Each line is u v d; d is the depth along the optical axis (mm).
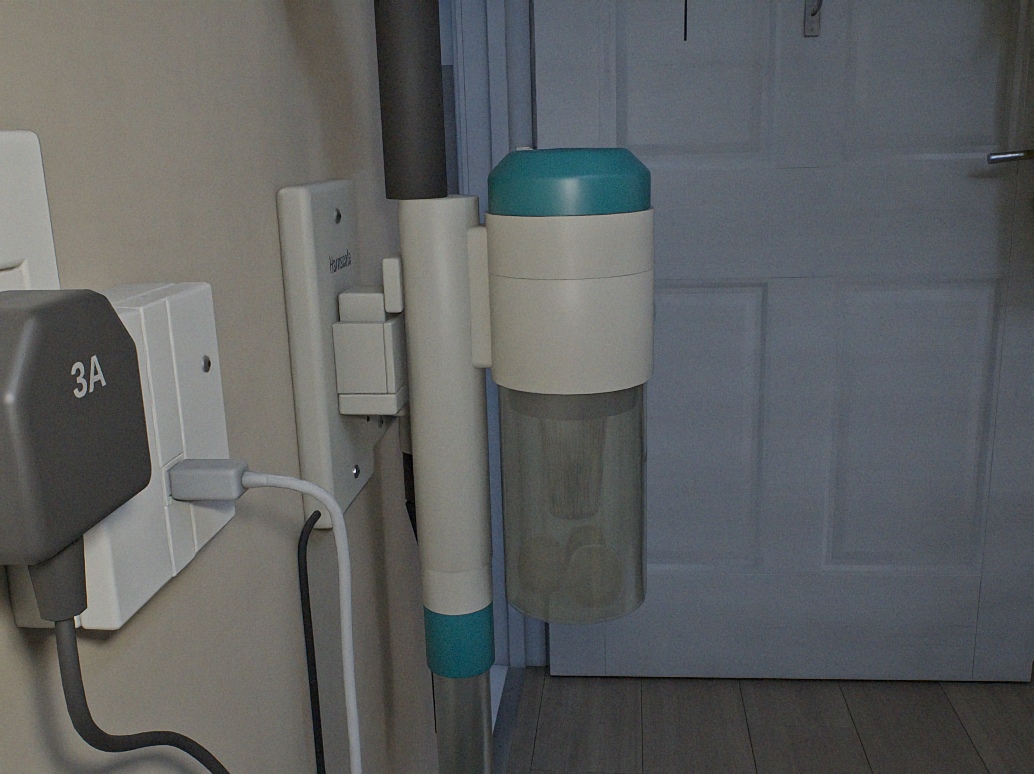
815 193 1712
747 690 1918
